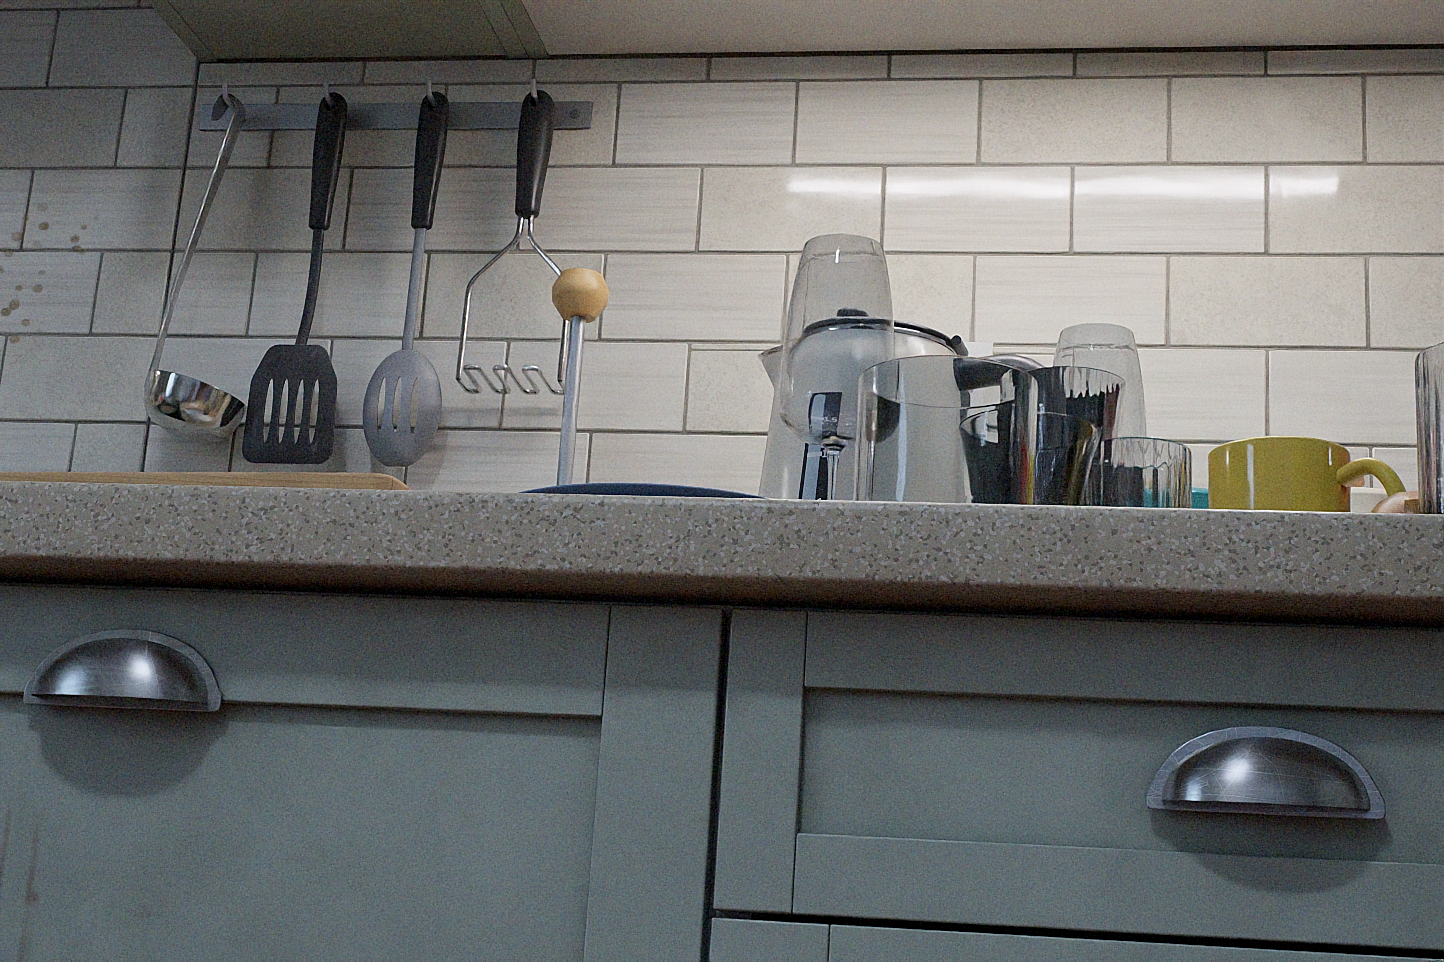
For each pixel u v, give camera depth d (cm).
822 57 170.7
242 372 171.1
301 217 174.1
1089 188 164.1
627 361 166.1
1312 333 158.2
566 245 169.7
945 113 167.6
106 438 171.4
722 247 167.5
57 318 175.1
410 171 173.6
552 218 170.5
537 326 168.2
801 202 167.5
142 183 177.3
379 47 174.7
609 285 168.1
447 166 173.5
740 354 164.8
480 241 170.9
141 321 173.8
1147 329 160.3
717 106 170.9
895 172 166.9
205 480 105.5
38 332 175.1
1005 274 163.3
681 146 170.5
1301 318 158.7
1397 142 161.2
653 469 163.4
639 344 166.4
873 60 169.9
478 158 173.0
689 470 162.9
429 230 171.9
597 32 169.5
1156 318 160.4
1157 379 159.1
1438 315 157.1
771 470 135.0
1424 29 160.2
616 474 163.8
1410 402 155.7
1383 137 161.5
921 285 164.0
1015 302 162.5
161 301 174.0
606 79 173.2
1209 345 159.3
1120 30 163.5
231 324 172.4
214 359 171.8
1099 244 162.7
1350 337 157.7
